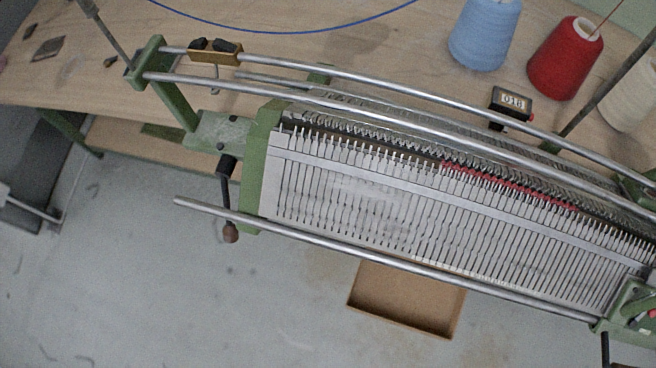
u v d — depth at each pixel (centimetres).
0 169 99.0
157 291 131.2
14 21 74.6
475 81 63.8
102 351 126.1
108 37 26.7
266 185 46.2
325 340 129.4
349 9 66.6
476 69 62.4
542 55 56.8
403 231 46.1
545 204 41.9
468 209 43.4
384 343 129.6
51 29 68.2
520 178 42.6
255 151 45.3
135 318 129.0
